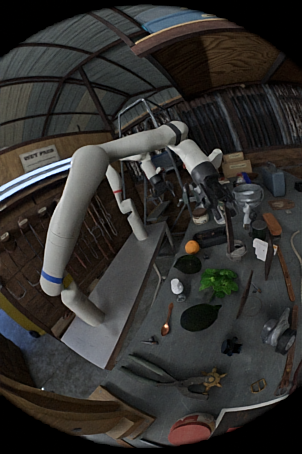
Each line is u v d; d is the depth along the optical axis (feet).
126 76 7.366
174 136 1.133
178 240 7.668
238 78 1.864
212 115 3.914
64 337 1.380
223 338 0.660
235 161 3.725
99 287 2.329
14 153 2.495
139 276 2.218
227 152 4.583
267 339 0.355
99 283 2.445
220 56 0.945
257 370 0.270
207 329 0.797
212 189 1.016
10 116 4.147
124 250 3.276
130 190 7.234
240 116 3.308
